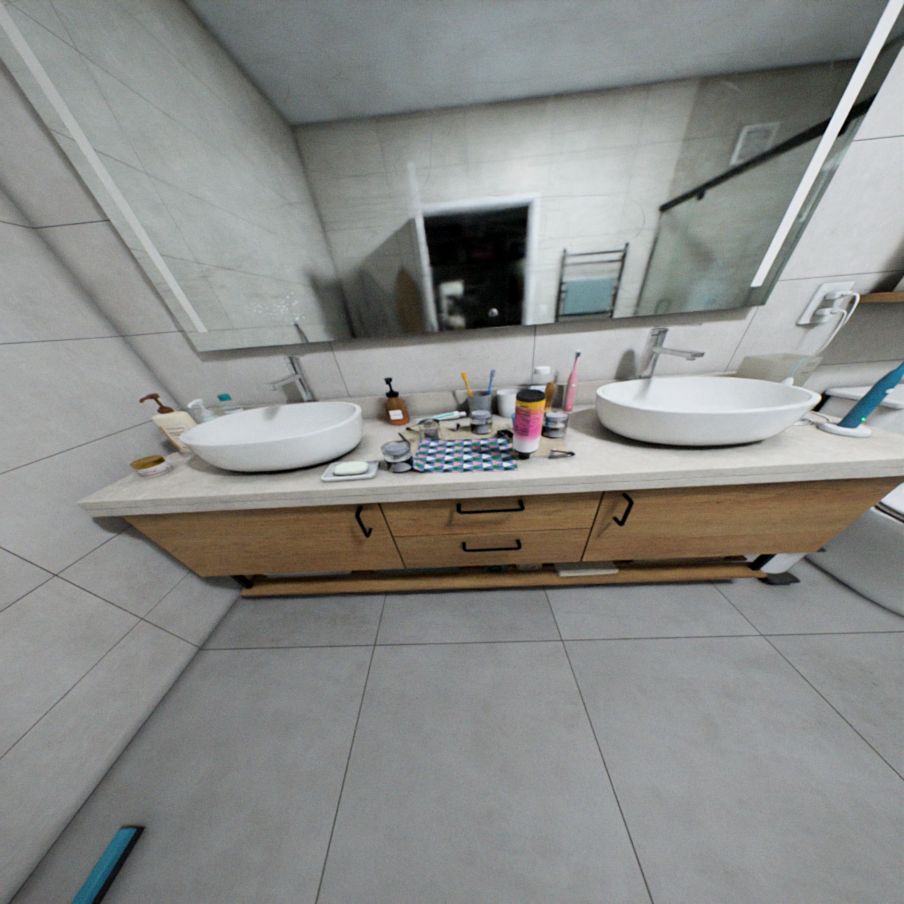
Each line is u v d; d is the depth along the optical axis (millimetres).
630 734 706
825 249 710
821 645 849
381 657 911
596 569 977
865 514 892
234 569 856
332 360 892
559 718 744
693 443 610
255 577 1083
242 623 1054
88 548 724
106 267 736
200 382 939
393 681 848
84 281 756
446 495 615
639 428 629
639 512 685
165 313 806
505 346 863
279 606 1107
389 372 916
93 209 664
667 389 813
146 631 830
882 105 563
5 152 605
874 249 710
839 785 610
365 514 691
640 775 644
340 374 921
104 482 770
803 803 592
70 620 679
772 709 728
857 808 582
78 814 655
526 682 821
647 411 593
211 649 976
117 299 783
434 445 755
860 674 780
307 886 548
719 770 642
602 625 950
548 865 549
